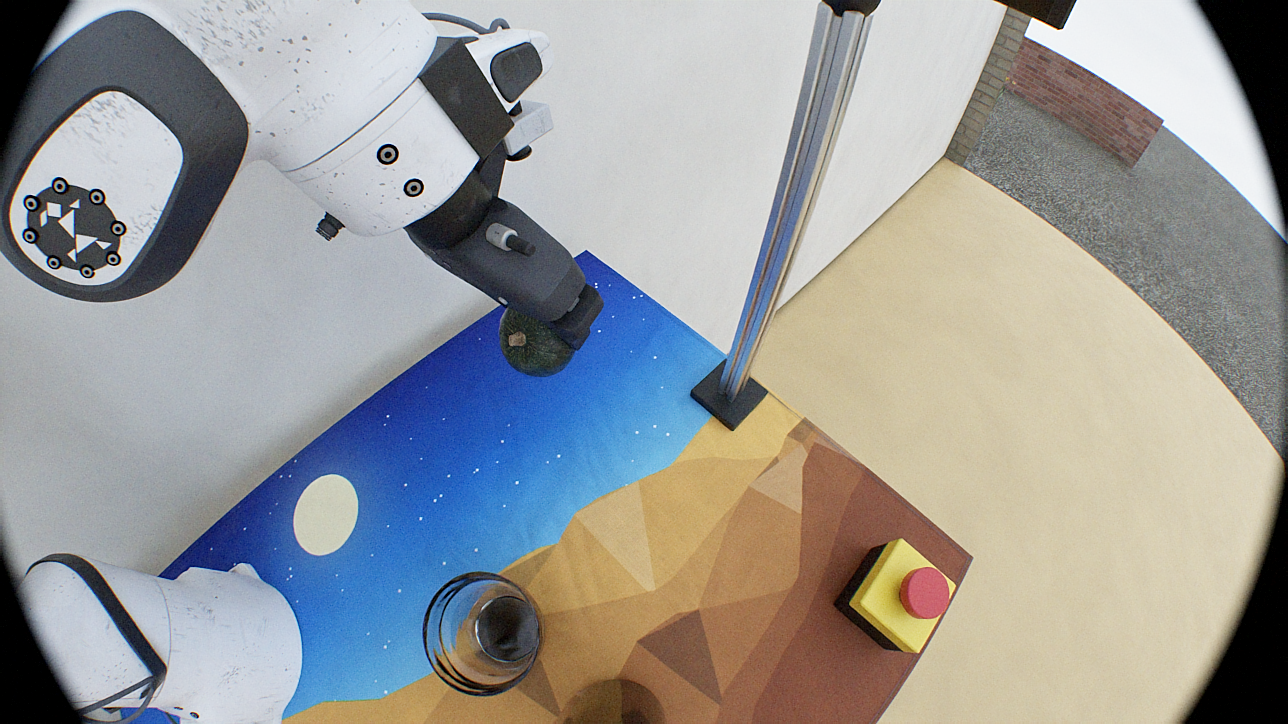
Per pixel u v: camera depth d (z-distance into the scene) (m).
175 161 0.069
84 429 0.205
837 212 1.422
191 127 0.068
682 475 0.373
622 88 0.464
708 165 0.694
